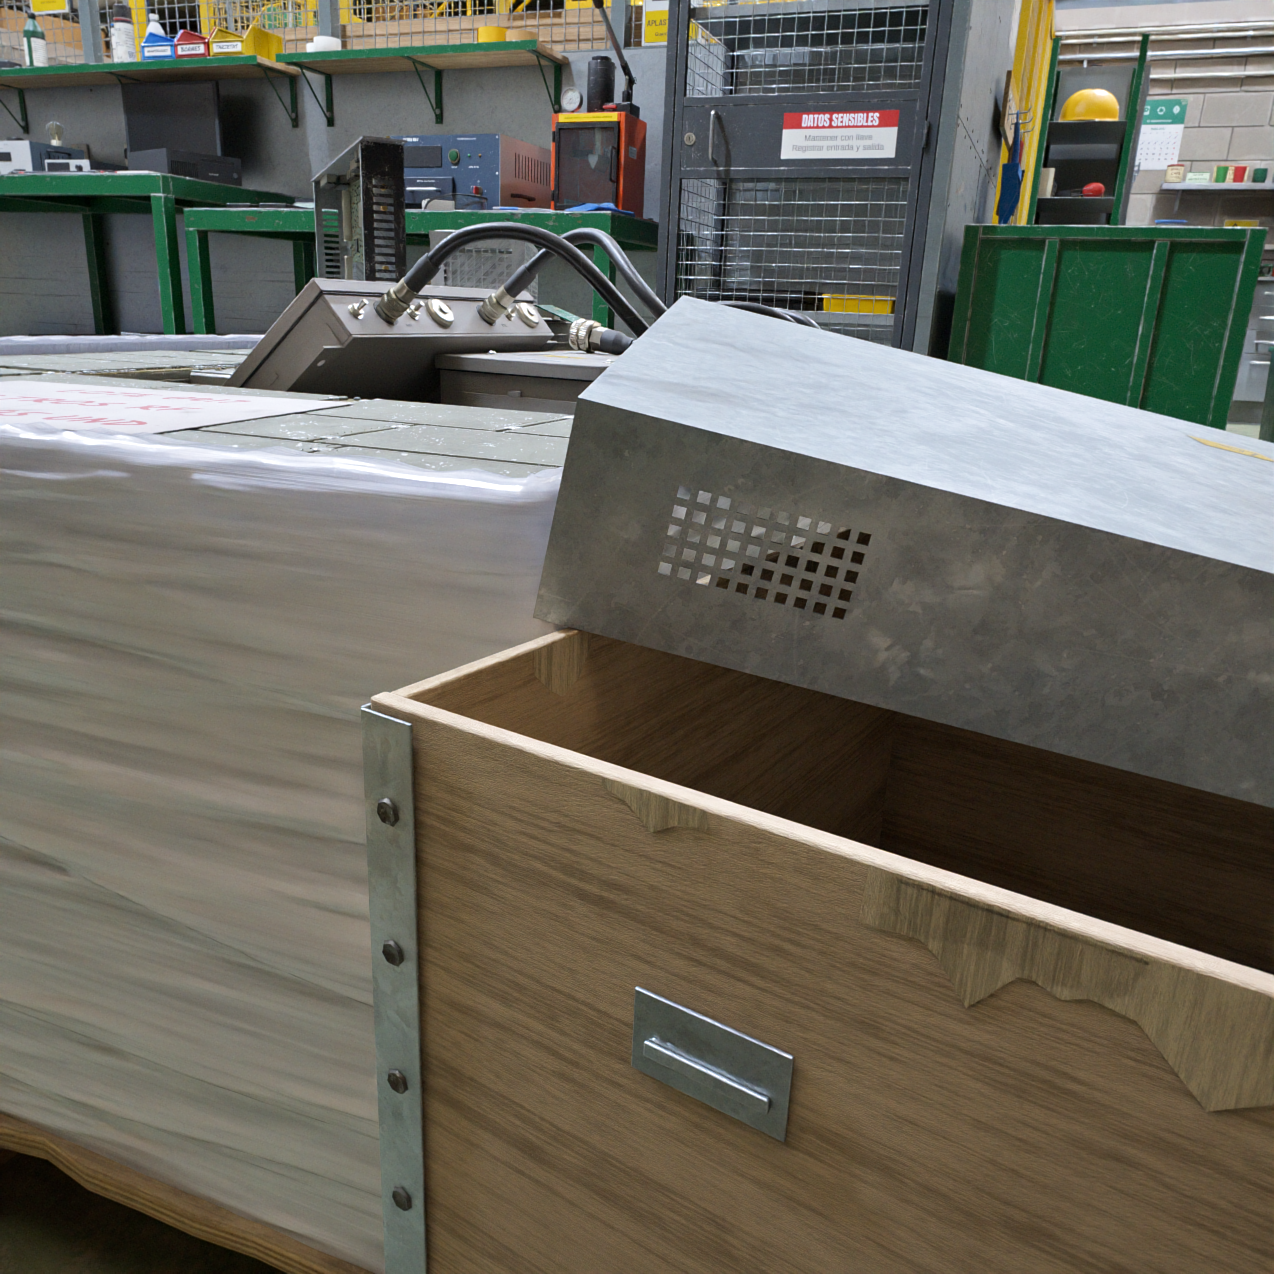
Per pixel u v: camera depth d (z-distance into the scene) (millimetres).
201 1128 507
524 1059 268
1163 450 523
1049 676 321
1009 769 608
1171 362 2482
